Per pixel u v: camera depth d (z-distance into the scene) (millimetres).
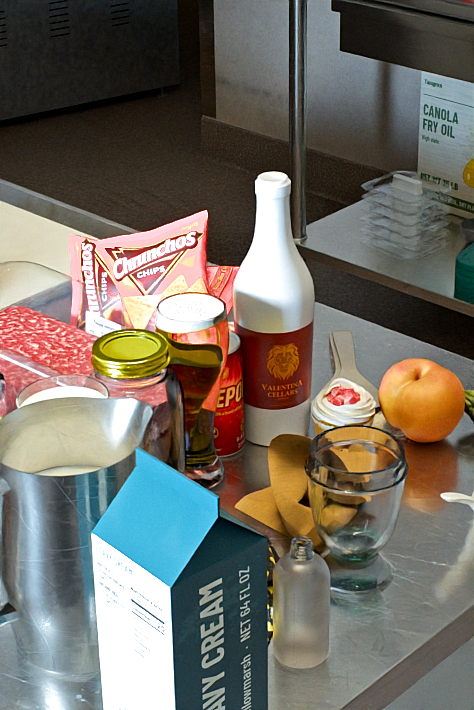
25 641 1280
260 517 1483
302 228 3714
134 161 4917
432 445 1600
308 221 4467
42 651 1272
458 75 3203
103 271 1765
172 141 5075
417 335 3822
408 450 1592
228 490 1530
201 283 1684
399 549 1437
